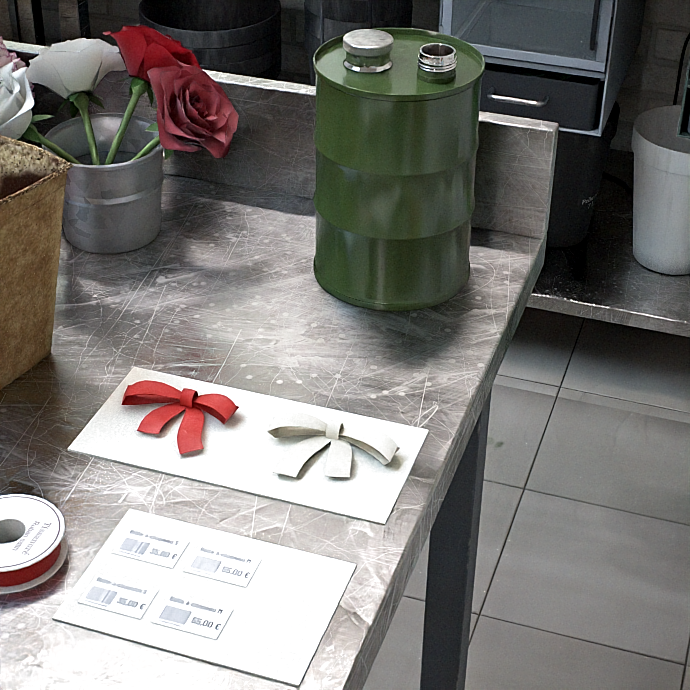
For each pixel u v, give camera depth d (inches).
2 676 29.29
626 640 78.12
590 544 84.75
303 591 31.44
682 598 80.95
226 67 99.54
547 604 80.44
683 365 100.86
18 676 29.30
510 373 99.77
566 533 85.57
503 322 40.95
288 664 29.60
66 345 39.69
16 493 34.26
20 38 97.93
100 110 48.04
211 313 41.18
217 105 41.93
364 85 38.37
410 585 81.63
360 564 32.29
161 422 36.23
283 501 34.12
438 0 113.99
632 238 102.10
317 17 96.92
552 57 85.55
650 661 76.82
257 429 36.42
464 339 40.18
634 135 94.31
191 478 34.74
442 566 51.55
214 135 41.47
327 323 40.80
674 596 81.08
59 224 37.08
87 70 44.07
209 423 36.62
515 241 44.96
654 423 95.01
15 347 37.57
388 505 33.95
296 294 42.12
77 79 44.07
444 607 52.67
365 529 33.31
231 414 36.46
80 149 45.11
